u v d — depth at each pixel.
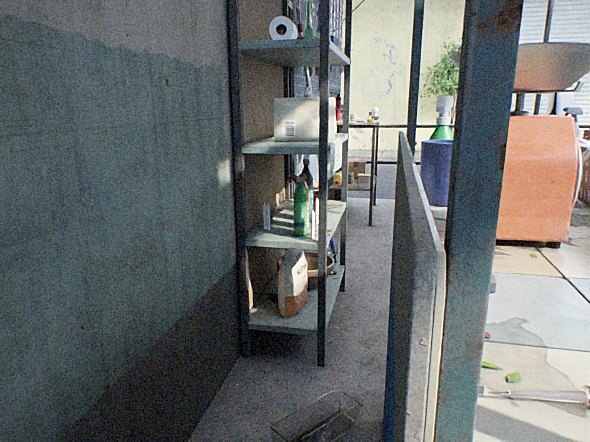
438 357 0.244
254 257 1.948
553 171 0.688
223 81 1.550
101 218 0.930
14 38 0.699
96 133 0.901
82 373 0.896
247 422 1.490
